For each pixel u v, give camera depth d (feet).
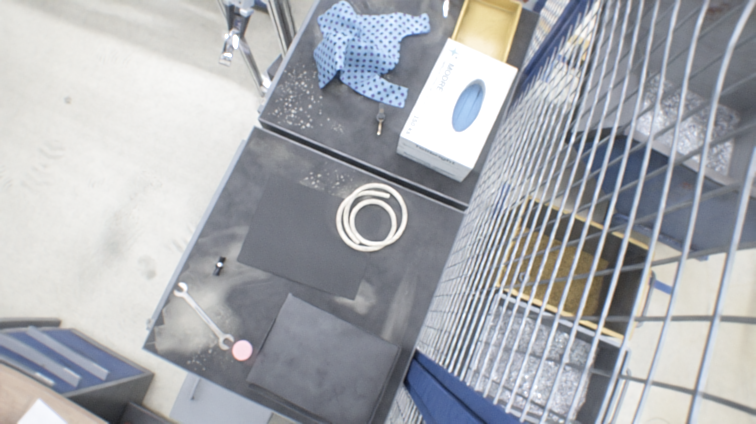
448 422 2.141
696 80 6.522
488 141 4.325
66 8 8.387
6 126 7.834
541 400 5.955
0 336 5.066
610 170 5.422
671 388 0.880
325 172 4.235
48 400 4.169
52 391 4.279
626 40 6.132
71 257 7.344
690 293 7.363
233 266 4.035
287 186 4.187
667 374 7.065
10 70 8.081
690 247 6.349
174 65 8.112
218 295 3.979
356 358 3.870
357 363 3.862
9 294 7.183
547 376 6.034
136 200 7.570
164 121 7.878
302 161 4.255
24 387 4.190
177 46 8.196
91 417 4.182
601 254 6.644
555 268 1.830
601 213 7.643
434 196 4.329
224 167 7.716
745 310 7.309
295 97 4.392
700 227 5.633
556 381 1.423
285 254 4.051
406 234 4.120
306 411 3.718
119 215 7.511
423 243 4.105
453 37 4.392
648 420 6.903
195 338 3.898
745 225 5.067
